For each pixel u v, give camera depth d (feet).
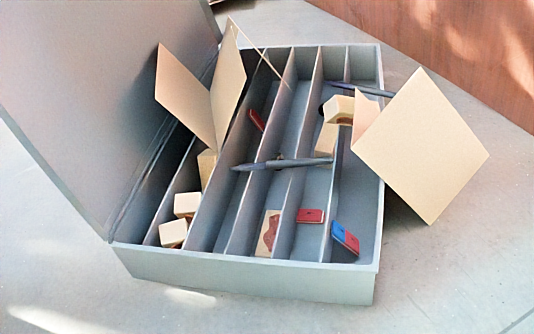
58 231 1.938
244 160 2.045
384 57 2.638
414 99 1.377
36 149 1.149
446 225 1.566
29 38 1.188
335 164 1.574
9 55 1.116
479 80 2.051
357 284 1.294
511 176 1.682
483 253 1.434
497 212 1.557
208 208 1.623
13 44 1.130
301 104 2.304
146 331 1.455
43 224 1.997
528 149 1.783
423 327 1.278
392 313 1.342
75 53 1.381
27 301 1.637
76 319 1.535
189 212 1.566
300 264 1.280
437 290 1.368
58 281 1.697
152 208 1.771
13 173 2.412
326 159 1.552
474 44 1.975
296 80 2.443
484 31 1.870
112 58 1.570
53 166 1.267
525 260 1.368
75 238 1.881
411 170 1.474
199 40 2.248
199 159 1.742
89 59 1.448
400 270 1.462
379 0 2.603
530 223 1.481
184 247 1.422
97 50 1.489
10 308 1.620
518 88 1.809
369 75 2.346
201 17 2.286
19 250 1.883
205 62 2.290
